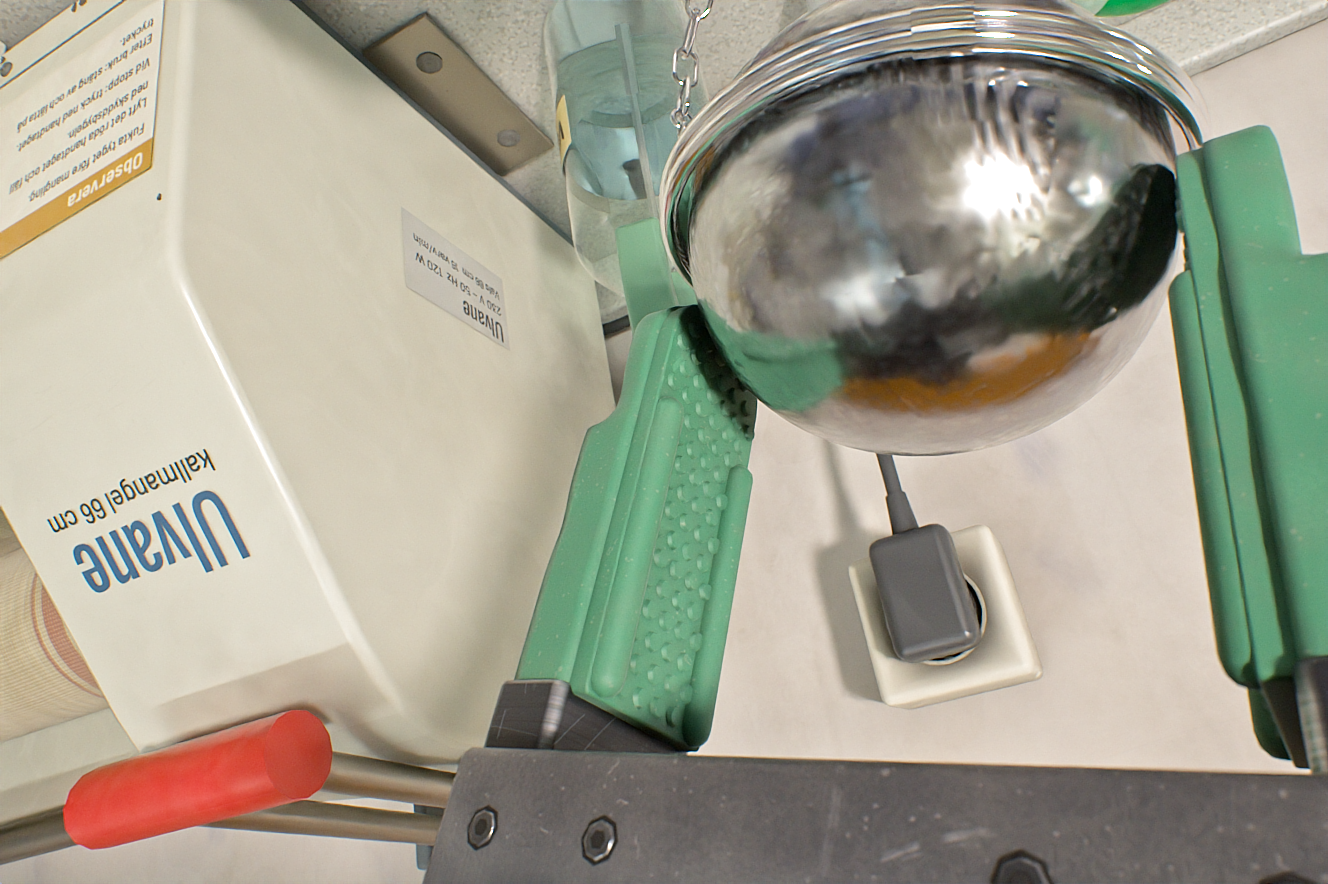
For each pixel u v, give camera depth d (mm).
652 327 156
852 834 79
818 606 456
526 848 98
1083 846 68
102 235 276
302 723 261
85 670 414
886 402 126
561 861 94
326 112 349
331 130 348
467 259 410
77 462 284
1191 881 63
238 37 316
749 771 88
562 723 119
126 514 284
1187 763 369
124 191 279
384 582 291
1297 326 91
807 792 83
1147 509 405
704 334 160
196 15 300
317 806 336
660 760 94
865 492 464
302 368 290
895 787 79
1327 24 435
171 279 258
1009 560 423
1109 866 67
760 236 122
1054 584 412
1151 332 427
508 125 447
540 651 127
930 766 78
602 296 558
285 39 341
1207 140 113
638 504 134
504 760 107
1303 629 76
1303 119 427
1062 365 121
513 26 400
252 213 293
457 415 361
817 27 124
